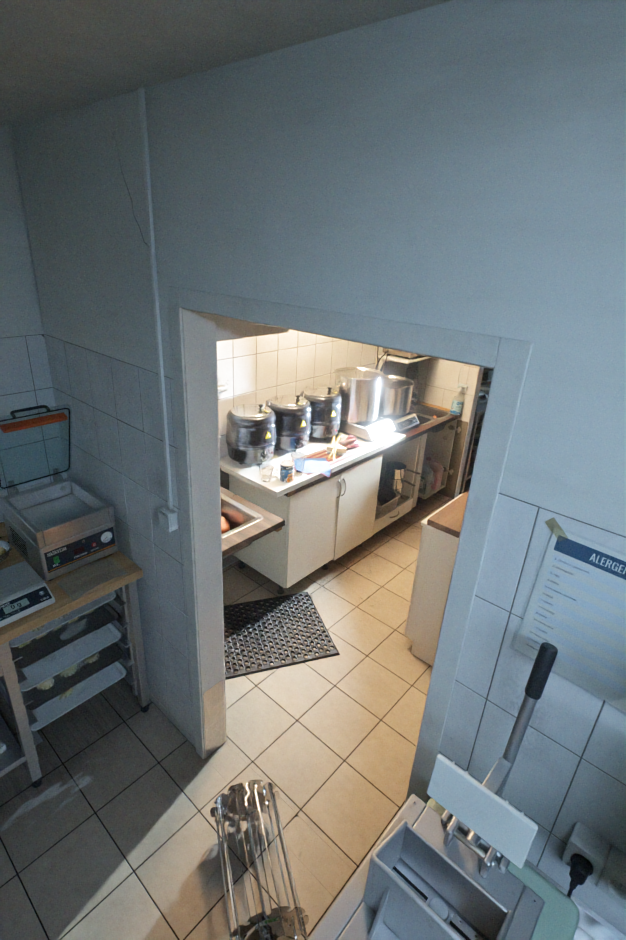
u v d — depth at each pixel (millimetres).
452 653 1142
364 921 816
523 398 893
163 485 1880
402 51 872
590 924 1067
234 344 3100
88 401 2129
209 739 2294
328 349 3800
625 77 683
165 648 2289
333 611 3292
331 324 1121
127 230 1591
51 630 2236
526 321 854
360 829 2069
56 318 2130
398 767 2324
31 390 2293
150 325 1650
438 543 2631
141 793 2163
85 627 2262
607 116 707
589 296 781
